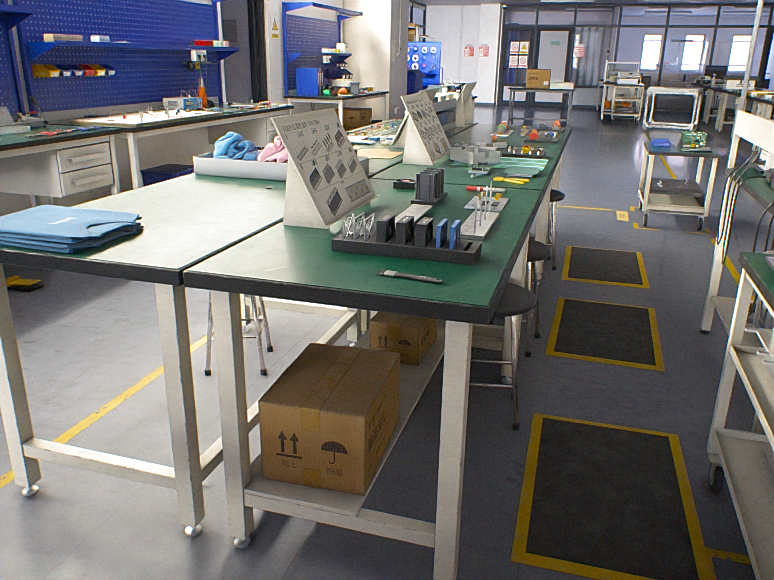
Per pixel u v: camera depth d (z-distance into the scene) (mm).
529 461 2152
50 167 3727
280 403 1645
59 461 1861
